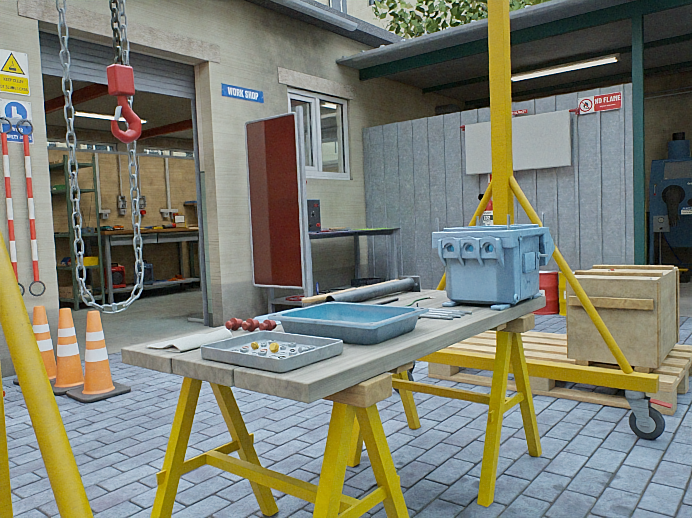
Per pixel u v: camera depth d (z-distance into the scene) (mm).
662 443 2170
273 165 4884
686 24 5391
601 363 2799
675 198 6767
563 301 4901
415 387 2148
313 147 5993
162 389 3188
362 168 6558
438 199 6016
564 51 6123
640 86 4736
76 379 3277
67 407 2933
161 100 8034
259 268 5090
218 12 4921
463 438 2302
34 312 3429
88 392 3084
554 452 2131
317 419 2597
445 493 1852
